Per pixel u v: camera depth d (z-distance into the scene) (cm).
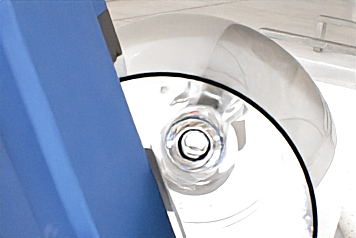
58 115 10.2
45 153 10.1
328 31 103.2
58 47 10.8
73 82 11.0
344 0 135.8
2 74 9.5
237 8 111.7
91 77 11.8
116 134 12.2
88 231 10.3
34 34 10.1
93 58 12.1
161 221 13.1
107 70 12.7
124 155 12.3
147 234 12.2
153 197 13.1
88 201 10.3
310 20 109.9
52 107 10.0
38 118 10.0
